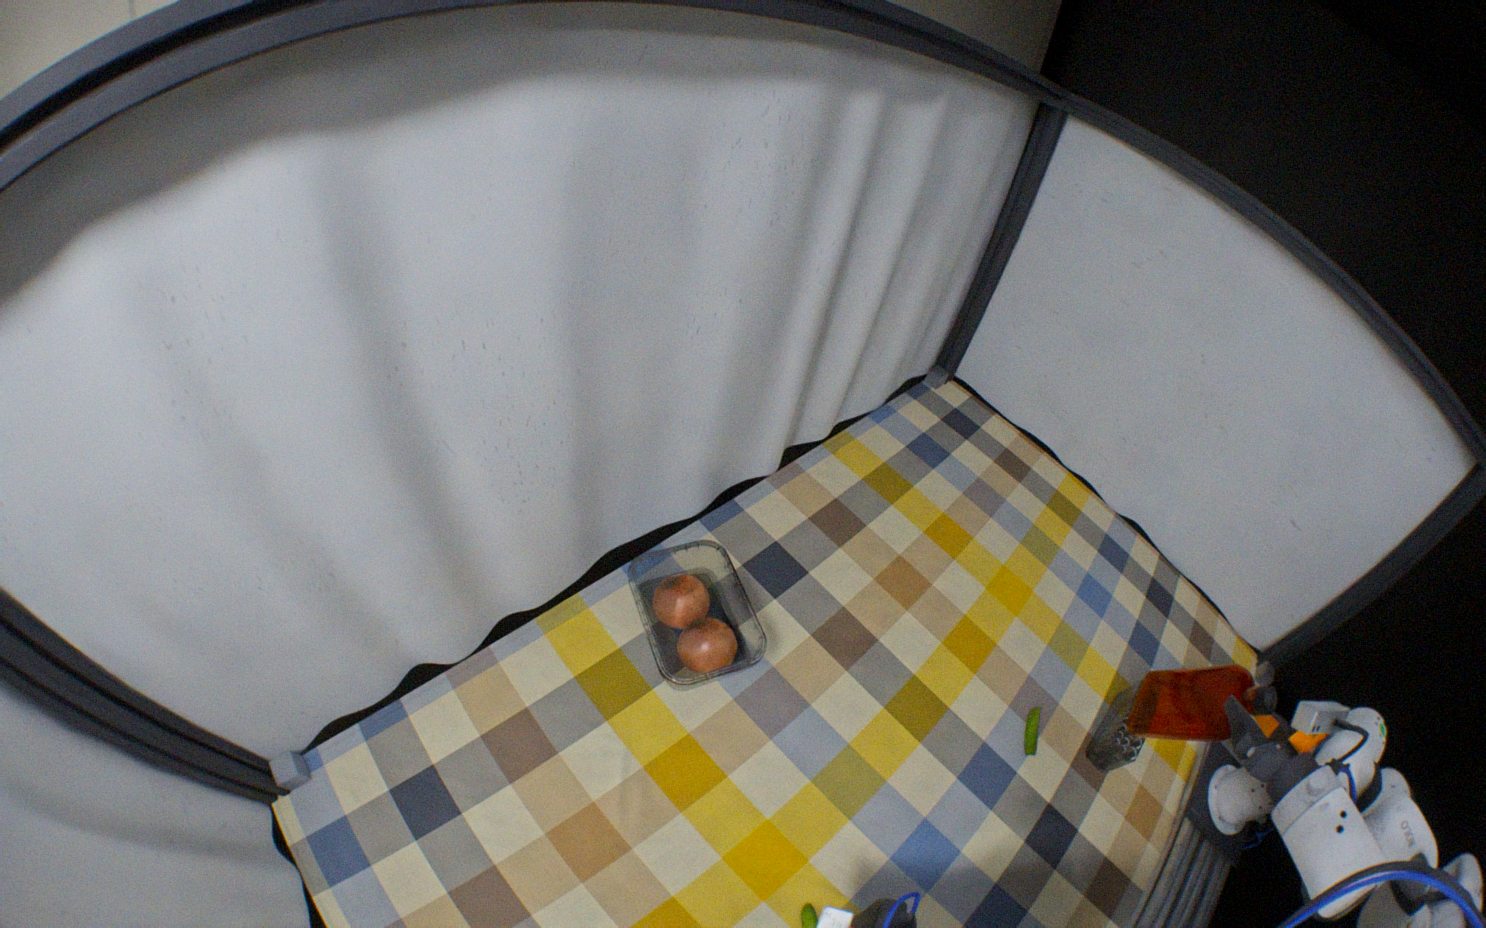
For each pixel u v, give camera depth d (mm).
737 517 831
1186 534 841
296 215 210
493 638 915
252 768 390
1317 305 473
